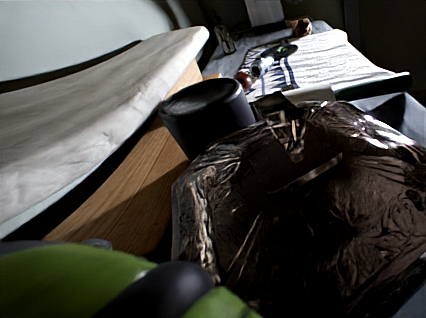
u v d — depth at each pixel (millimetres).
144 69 273
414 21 1259
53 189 151
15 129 179
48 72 303
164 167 272
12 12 309
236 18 918
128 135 188
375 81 311
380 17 1214
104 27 390
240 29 942
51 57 312
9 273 52
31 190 144
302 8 939
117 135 179
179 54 314
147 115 209
